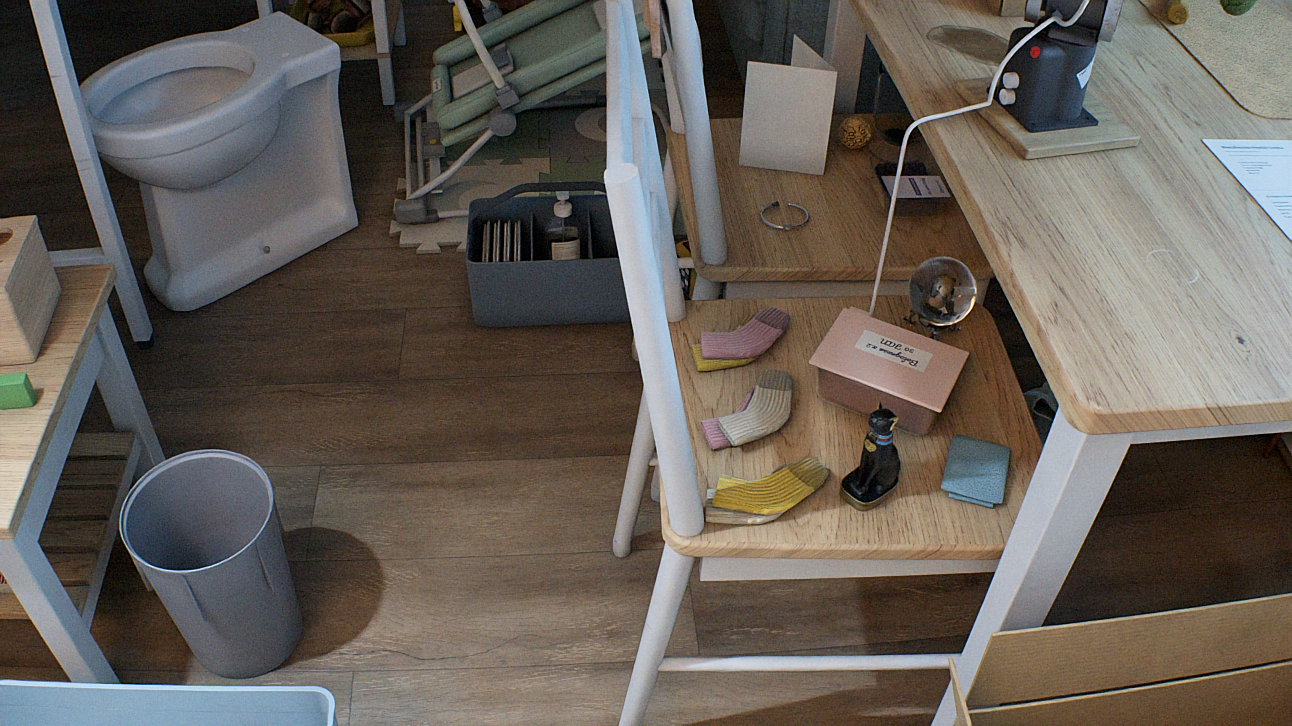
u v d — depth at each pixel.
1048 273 0.918
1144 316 0.879
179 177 1.772
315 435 1.769
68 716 1.193
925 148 1.619
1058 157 1.063
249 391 1.839
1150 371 0.828
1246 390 0.815
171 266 1.956
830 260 1.402
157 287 1.990
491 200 1.917
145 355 1.898
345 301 2.024
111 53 2.797
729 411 1.195
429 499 1.678
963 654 1.160
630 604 1.547
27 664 1.408
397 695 1.421
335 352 1.919
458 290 2.056
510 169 2.350
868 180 1.546
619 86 0.908
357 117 2.526
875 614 1.542
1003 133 1.081
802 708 1.426
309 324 1.973
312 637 1.481
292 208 2.100
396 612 1.521
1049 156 1.060
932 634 1.517
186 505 1.407
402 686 1.431
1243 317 0.884
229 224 1.997
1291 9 1.433
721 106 2.598
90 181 1.662
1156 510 1.692
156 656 1.439
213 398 1.823
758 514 1.075
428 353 1.924
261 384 1.853
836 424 1.185
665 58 1.542
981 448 1.146
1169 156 1.079
